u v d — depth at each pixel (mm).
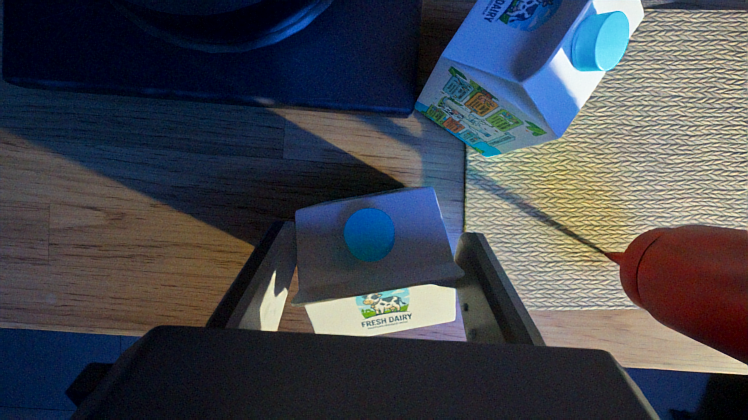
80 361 1139
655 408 1187
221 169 214
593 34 107
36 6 185
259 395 52
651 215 216
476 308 100
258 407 50
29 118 210
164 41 188
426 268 117
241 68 189
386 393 53
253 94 190
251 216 216
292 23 188
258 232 216
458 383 56
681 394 1186
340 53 190
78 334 1134
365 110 193
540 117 125
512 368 59
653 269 150
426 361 59
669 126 213
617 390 56
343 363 57
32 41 186
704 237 139
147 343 59
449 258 119
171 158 213
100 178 213
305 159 214
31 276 215
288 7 171
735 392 1189
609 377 58
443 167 216
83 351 1137
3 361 1134
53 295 216
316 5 187
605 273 217
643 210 216
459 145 216
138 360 56
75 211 214
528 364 59
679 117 213
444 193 217
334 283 118
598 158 213
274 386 53
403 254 121
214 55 188
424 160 216
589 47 109
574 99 125
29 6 185
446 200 218
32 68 187
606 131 212
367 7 189
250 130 213
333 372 56
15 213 213
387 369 57
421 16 193
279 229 117
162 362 56
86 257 215
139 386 52
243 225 216
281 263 110
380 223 118
